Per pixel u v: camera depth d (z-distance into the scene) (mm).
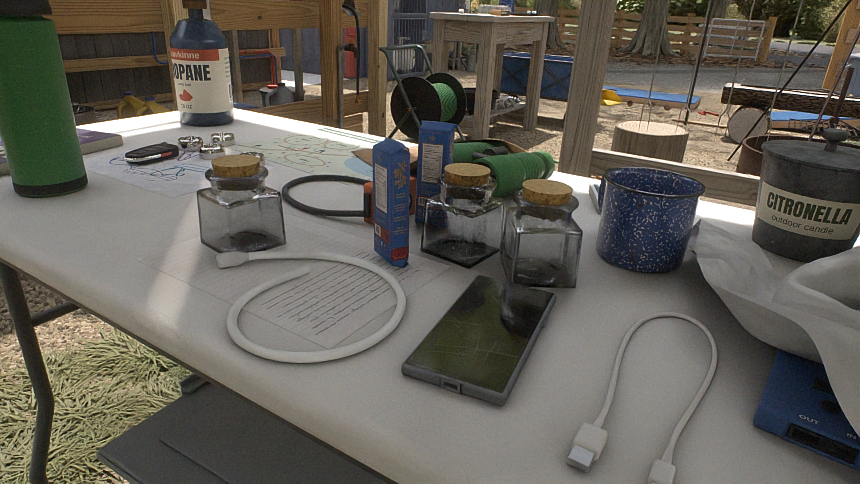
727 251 503
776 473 300
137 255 511
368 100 3717
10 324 1693
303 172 773
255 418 875
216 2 2581
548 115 5348
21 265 522
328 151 882
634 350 404
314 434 346
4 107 593
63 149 634
